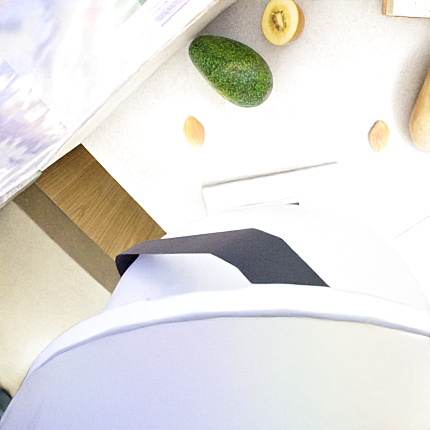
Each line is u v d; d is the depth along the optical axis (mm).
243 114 492
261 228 72
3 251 632
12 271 652
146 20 211
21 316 706
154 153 527
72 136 398
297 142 504
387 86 458
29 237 612
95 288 652
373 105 472
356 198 536
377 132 480
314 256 62
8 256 636
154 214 573
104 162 539
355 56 445
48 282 656
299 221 74
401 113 473
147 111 499
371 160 507
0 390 832
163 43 344
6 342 752
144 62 357
